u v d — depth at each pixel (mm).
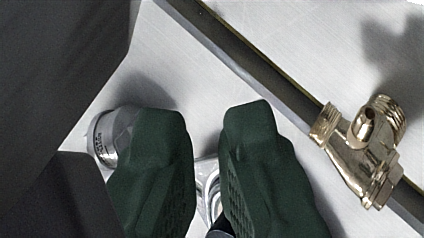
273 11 473
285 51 482
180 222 300
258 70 515
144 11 540
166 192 284
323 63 468
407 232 490
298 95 511
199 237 621
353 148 433
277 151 293
